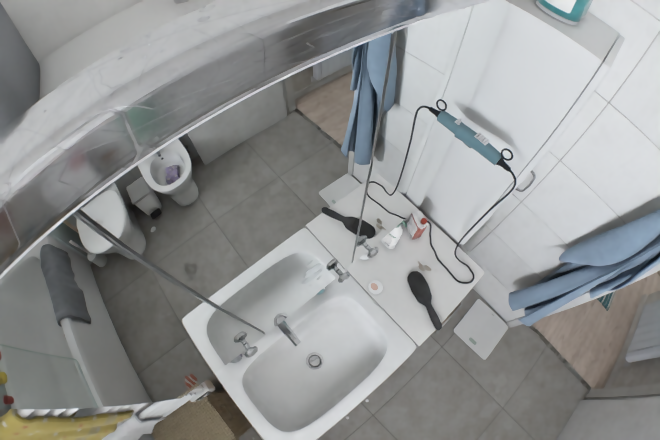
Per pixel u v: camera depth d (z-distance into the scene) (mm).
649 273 755
